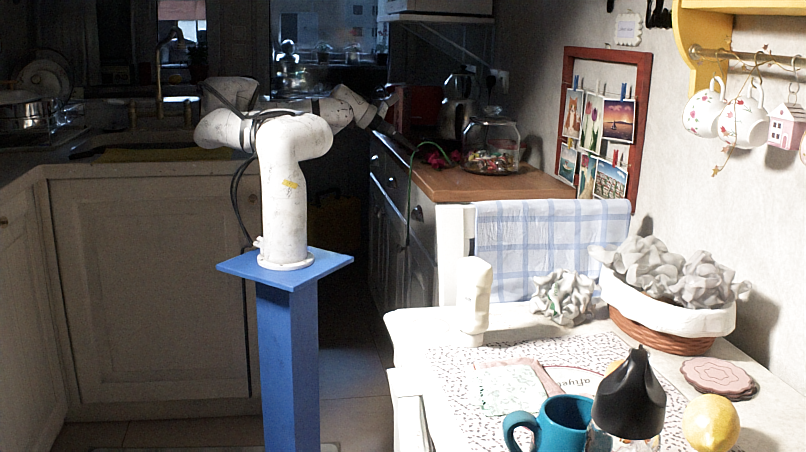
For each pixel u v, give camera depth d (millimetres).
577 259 1350
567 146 1753
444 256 1272
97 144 2133
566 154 1761
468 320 1034
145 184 1752
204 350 1937
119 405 1990
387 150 2277
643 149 1419
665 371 988
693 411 774
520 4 2097
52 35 2987
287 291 1341
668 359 1027
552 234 1339
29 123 1854
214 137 1390
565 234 1342
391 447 1964
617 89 1519
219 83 1454
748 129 940
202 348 1933
